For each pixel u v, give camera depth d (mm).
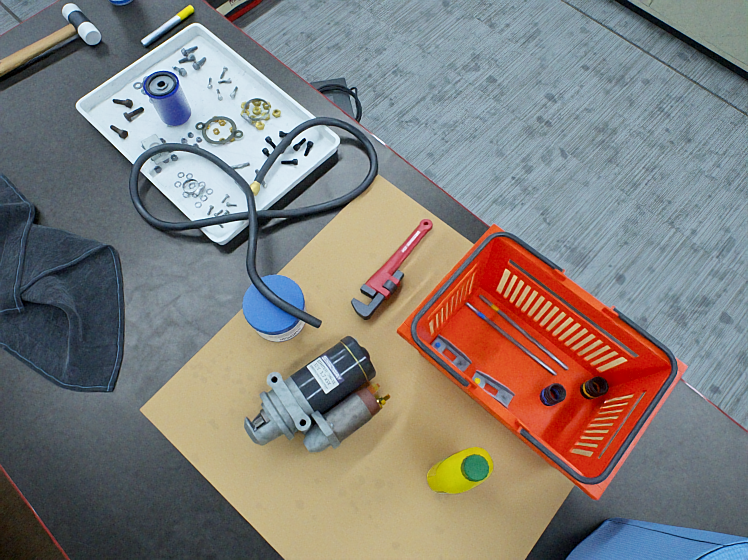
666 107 2132
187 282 972
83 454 857
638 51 2245
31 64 1167
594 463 737
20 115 1114
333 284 968
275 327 859
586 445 863
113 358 913
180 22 1217
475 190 1980
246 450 857
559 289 816
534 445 707
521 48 2248
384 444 862
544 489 837
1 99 1130
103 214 1025
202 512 826
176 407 883
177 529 816
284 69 1166
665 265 1867
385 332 934
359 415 818
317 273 976
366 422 833
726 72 2203
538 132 2082
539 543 812
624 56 2234
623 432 734
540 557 804
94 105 1119
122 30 1207
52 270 951
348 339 855
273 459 852
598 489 693
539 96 2150
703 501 835
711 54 2218
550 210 1949
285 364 911
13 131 1099
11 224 983
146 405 884
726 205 1961
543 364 901
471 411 883
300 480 841
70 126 1104
